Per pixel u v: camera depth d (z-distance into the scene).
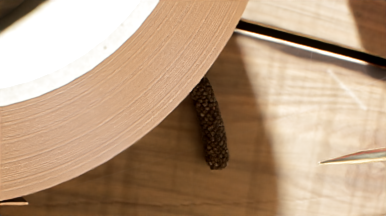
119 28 0.149
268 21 0.222
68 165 0.153
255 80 0.226
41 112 0.147
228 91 0.223
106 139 0.155
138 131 0.158
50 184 0.152
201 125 0.217
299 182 0.245
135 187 0.217
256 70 0.225
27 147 0.148
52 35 0.162
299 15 0.227
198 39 0.158
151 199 0.221
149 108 0.158
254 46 0.222
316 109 0.240
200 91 0.212
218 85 0.221
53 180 0.152
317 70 0.235
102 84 0.151
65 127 0.150
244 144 0.231
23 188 0.150
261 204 0.240
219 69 0.219
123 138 0.157
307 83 0.235
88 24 0.157
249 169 0.234
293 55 0.230
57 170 0.152
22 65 0.153
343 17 0.234
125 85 0.154
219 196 0.232
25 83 0.144
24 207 0.203
